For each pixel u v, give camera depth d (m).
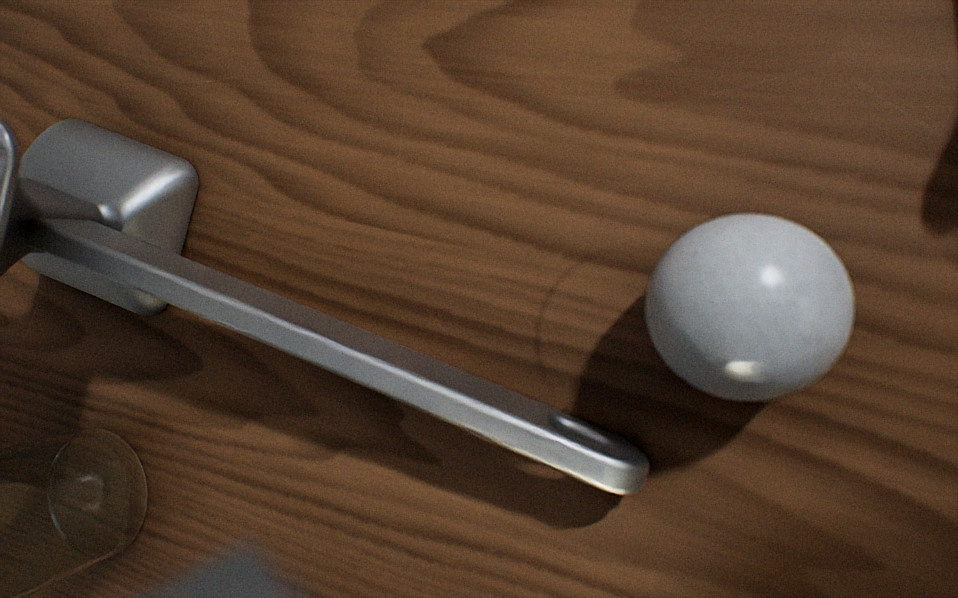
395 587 0.215
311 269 0.226
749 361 0.134
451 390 0.173
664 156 0.178
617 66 0.183
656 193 0.179
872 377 0.161
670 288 0.143
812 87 0.165
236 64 0.237
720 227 0.143
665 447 0.180
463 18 0.201
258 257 0.235
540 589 0.195
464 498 0.204
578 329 0.189
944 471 0.156
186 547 0.251
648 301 0.153
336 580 0.224
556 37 0.190
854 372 0.162
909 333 0.158
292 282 0.229
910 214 0.157
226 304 0.187
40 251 0.210
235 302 0.187
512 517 0.198
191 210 0.245
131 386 0.261
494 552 0.201
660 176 0.179
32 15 0.277
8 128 0.174
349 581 0.222
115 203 0.228
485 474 0.201
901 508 0.159
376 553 0.218
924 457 0.157
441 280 0.206
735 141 0.171
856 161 0.161
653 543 0.182
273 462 0.234
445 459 0.207
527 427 0.168
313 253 0.226
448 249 0.205
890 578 0.161
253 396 0.237
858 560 0.163
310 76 0.224
